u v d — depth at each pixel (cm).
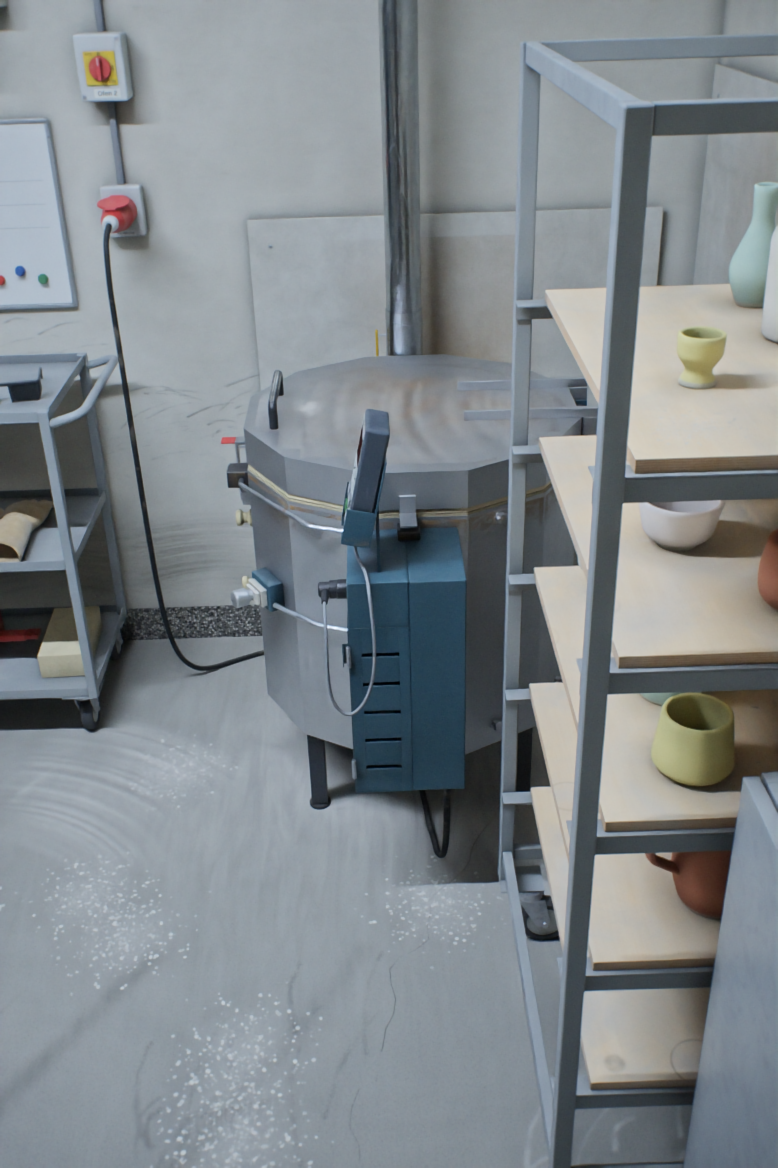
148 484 297.9
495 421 225.8
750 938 120.3
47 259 268.9
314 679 234.7
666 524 136.5
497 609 223.5
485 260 269.7
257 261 268.8
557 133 258.8
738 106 91.9
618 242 96.4
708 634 123.2
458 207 266.1
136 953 220.4
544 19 247.7
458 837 246.4
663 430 115.4
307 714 240.3
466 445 215.5
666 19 248.1
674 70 253.0
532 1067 195.8
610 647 115.6
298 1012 207.2
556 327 277.7
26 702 295.1
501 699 234.5
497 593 221.7
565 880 184.5
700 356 123.2
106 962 218.7
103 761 272.8
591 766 122.8
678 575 134.7
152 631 319.1
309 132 257.7
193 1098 192.3
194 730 282.6
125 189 258.9
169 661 310.2
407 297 257.5
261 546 235.4
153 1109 190.7
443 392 241.0
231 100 254.2
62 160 259.5
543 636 235.1
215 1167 181.4
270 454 218.4
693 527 136.0
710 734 131.5
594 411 226.0
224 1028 204.6
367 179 262.8
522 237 159.5
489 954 217.8
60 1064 198.9
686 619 126.0
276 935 223.5
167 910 230.0
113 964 218.2
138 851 245.3
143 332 278.7
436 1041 201.0
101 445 292.5
